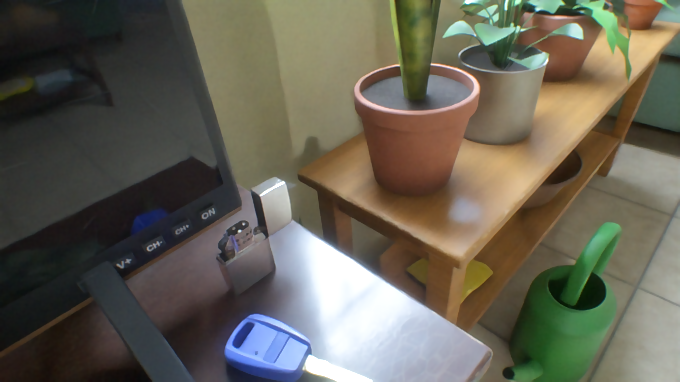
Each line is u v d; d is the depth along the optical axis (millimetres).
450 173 568
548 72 802
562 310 700
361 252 1000
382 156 534
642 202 1184
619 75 813
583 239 1089
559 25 728
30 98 185
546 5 532
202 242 349
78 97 199
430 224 517
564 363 738
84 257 232
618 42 694
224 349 266
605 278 984
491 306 949
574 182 1052
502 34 536
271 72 594
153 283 317
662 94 1265
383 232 606
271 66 590
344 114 749
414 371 244
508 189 560
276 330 260
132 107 219
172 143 244
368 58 736
